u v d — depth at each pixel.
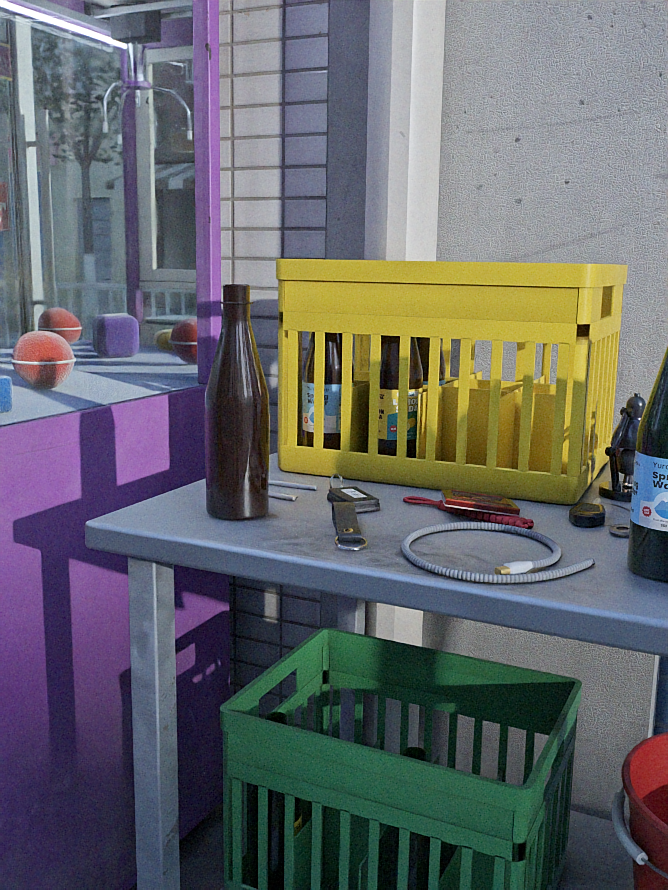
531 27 1.308
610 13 1.260
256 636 1.702
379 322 1.044
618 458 1.034
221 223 1.584
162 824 0.977
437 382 1.028
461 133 1.377
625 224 1.298
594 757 1.454
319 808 1.039
